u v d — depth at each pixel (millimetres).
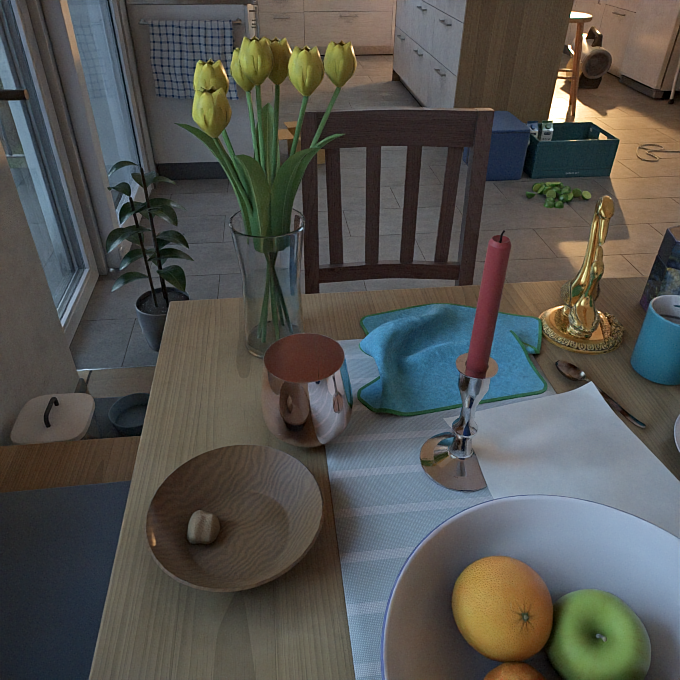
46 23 1946
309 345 691
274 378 616
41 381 1570
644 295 925
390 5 5918
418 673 435
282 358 693
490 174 3347
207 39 2893
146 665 485
